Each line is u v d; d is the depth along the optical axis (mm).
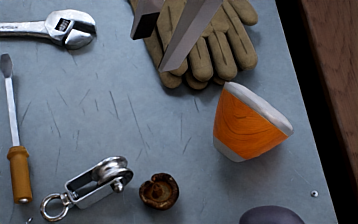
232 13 1099
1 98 1089
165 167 1032
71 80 1098
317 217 992
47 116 1073
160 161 1036
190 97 1078
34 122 1070
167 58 836
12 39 1133
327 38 1089
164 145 1046
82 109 1076
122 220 1000
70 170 1035
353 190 1011
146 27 869
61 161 1041
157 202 985
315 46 1086
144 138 1052
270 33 1120
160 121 1063
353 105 1040
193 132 1053
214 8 799
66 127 1064
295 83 1082
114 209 1007
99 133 1058
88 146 1050
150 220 999
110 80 1095
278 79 1086
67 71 1105
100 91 1088
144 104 1076
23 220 1005
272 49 1108
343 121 1029
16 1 1163
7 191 1025
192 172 1027
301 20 1140
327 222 988
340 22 1100
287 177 1018
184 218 998
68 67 1108
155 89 1086
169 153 1041
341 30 1094
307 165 1025
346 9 1110
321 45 1084
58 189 1023
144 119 1065
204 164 1031
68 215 1006
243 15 1096
